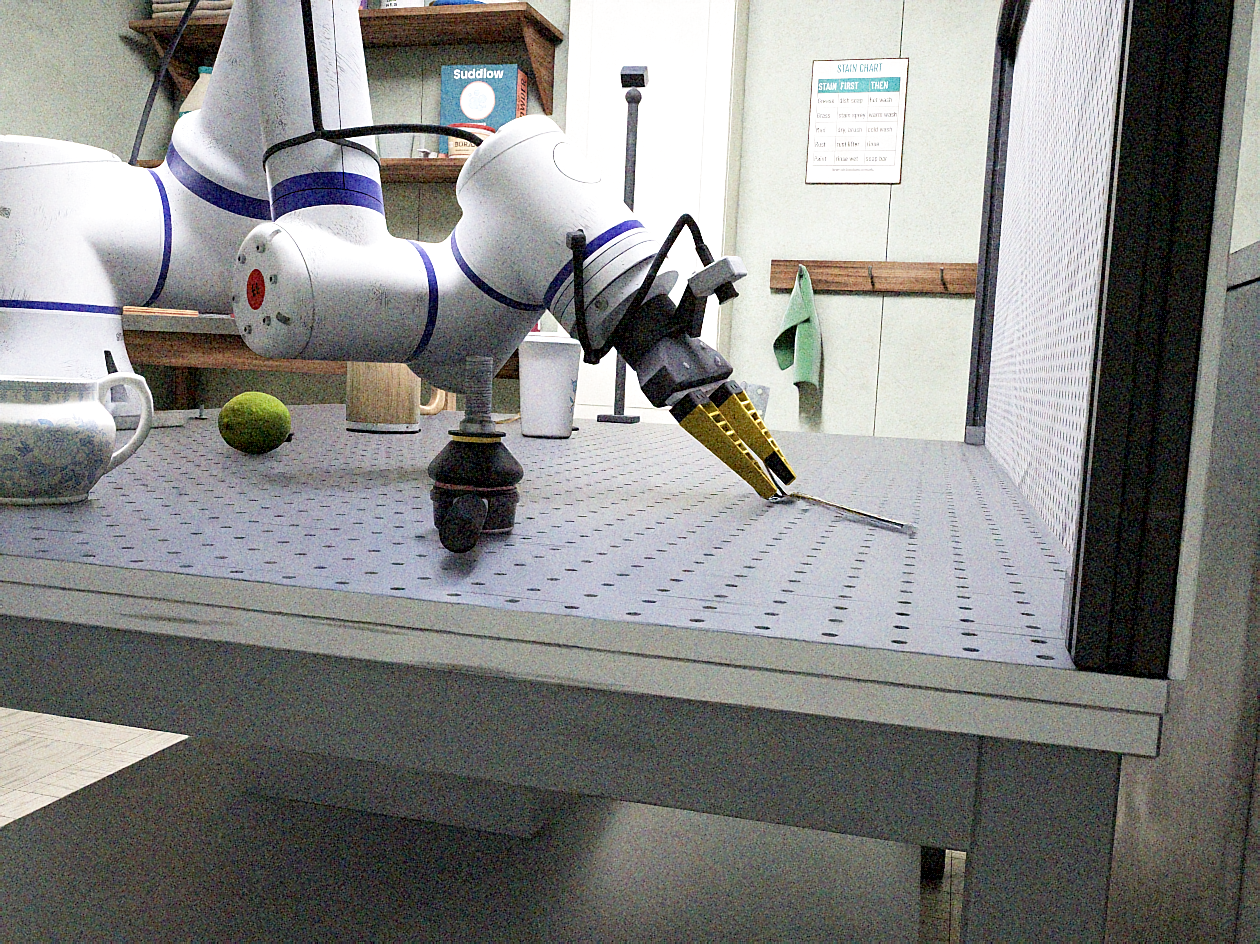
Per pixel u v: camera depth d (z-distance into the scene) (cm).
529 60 283.6
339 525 62.6
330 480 84.0
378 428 134.2
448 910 114.6
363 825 134.2
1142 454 38.0
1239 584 77.7
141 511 64.3
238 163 122.1
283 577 47.9
